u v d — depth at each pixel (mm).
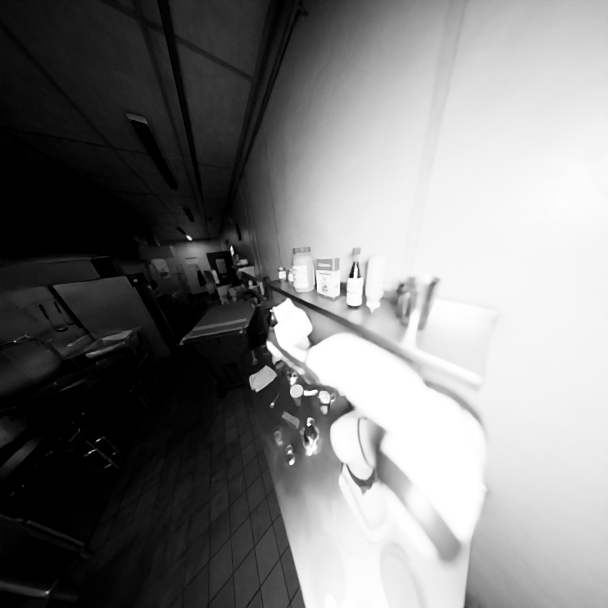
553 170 268
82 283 2039
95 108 1004
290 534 502
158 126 1191
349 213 657
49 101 931
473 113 323
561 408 327
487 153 322
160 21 681
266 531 1012
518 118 283
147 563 955
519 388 370
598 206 246
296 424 779
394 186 485
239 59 849
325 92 603
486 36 288
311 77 640
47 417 1017
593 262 260
